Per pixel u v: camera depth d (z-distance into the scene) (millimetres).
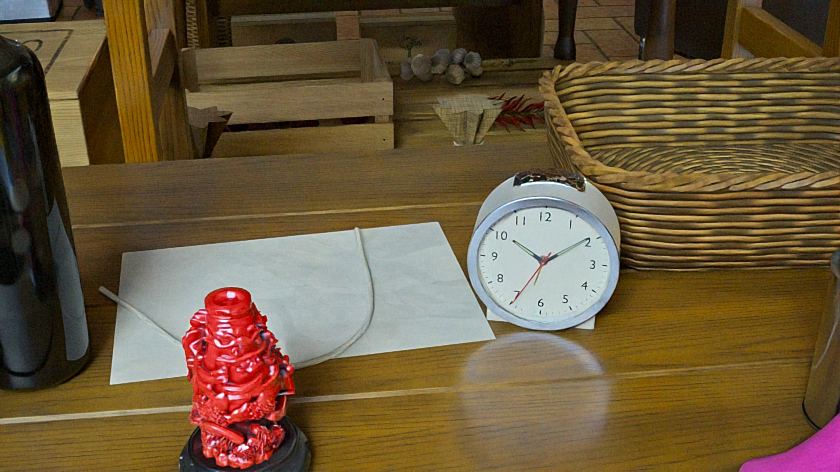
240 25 2921
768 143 974
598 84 951
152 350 685
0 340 619
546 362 670
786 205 734
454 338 696
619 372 660
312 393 642
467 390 644
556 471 576
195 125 1536
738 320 713
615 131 965
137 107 1019
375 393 643
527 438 602
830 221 744
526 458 586
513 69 2661
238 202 885
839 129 972
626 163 938
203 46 2757
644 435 603
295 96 2063
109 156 1171
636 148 968
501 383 651
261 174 937
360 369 665
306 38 2960
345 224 847
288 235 830
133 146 1037
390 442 600
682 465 579
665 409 625
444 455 589
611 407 627
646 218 741
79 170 948
